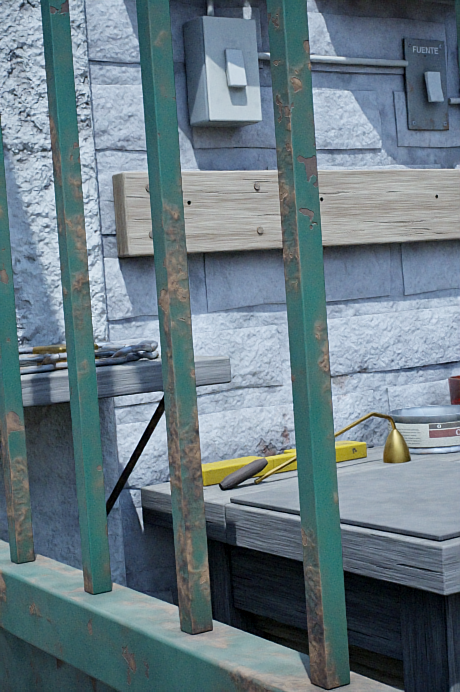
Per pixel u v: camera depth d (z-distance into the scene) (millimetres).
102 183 1343
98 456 683
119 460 1356
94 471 682
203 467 1345
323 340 497
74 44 1266
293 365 501
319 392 496
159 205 583
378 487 1216
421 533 1000
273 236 1433
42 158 1247
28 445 1240
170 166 583
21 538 775
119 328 1359
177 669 581
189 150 1410
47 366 1053
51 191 1252
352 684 505
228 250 1400
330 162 1522
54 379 1013
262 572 1255
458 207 1596
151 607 648
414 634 1059
